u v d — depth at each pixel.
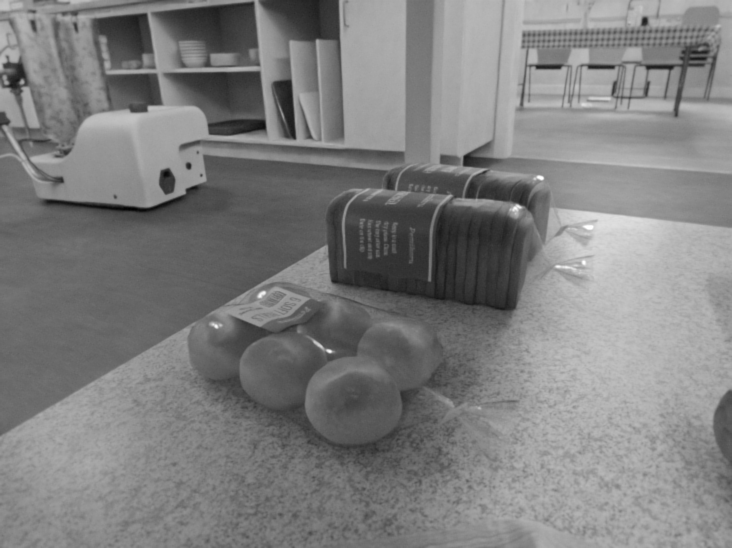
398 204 0.634
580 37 4.403
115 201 1.930
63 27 1.984
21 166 2.891
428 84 0.987
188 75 3.147
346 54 2.330
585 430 0.414
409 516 0.340
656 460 0.380
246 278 1.313
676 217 1.712
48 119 1.953
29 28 1.822
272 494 0.360
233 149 2.952
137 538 0.328
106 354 0.984
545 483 0.363
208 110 3.343
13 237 1.677
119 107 3.616
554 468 0.376
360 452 0.397
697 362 0.499
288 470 0.381
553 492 0.356
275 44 2.647
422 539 0.320
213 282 1.294
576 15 6.619
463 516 0.339
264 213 1.865
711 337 0.542
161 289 1.262
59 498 0.359
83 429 0.428
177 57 3.049
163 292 1.245
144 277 1.335
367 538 0.325
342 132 2.782
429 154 1.041
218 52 3.329
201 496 0.360
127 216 1.873
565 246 0.809
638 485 0.359
